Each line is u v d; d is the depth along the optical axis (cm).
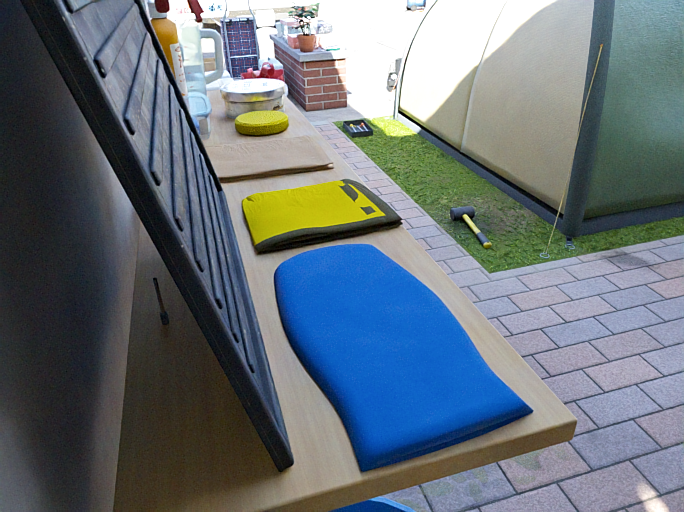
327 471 31.6
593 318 173.3
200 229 36.3
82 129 49.9
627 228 226.3
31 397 26.5
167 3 65.6
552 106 224.1
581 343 162.7
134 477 31.7
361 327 41.6
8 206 28.0
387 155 319.2
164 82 53.1
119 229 60.2
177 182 31.5
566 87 216.8
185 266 23.3
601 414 137.9
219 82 411.6
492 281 194.7
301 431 34.3
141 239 58.8
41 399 27.8
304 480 31.1
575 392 145.0
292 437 33.9
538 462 125.7
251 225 59.4
